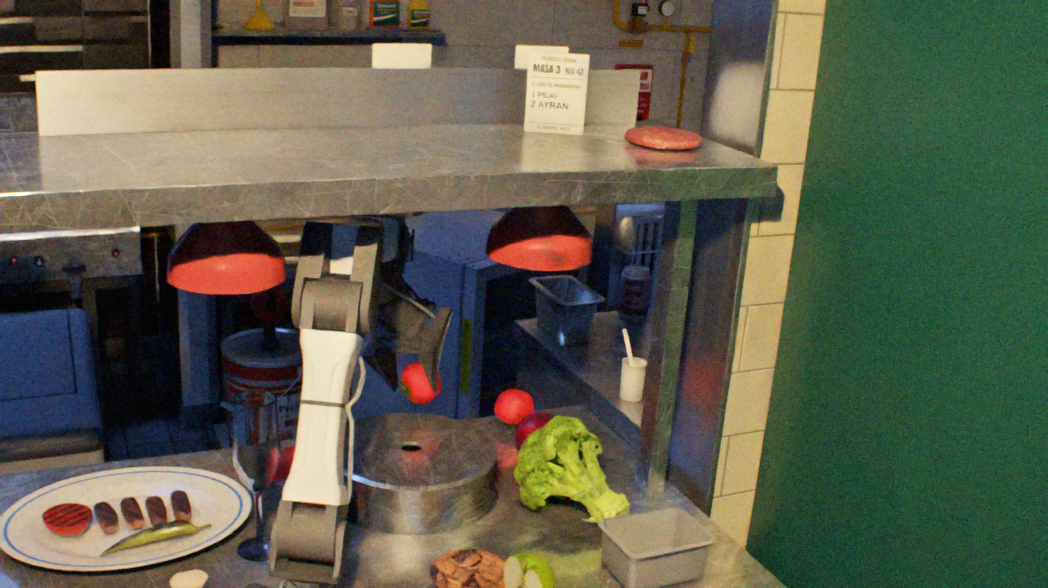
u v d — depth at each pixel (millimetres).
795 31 1417
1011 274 1165
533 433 1529
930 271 1277
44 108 1243
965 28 1192
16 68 3697
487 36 4385
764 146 1457
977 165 1196
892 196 1325
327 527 1217
